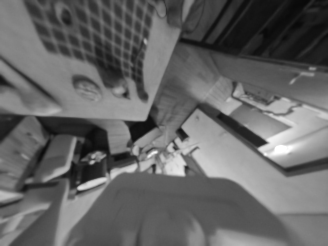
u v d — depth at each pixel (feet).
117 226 0.208
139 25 0.867
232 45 1.259
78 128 3.773
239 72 3.994
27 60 0.724
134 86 1.323
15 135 2.019
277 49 3.781
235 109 14.564
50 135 3.438
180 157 10.068
